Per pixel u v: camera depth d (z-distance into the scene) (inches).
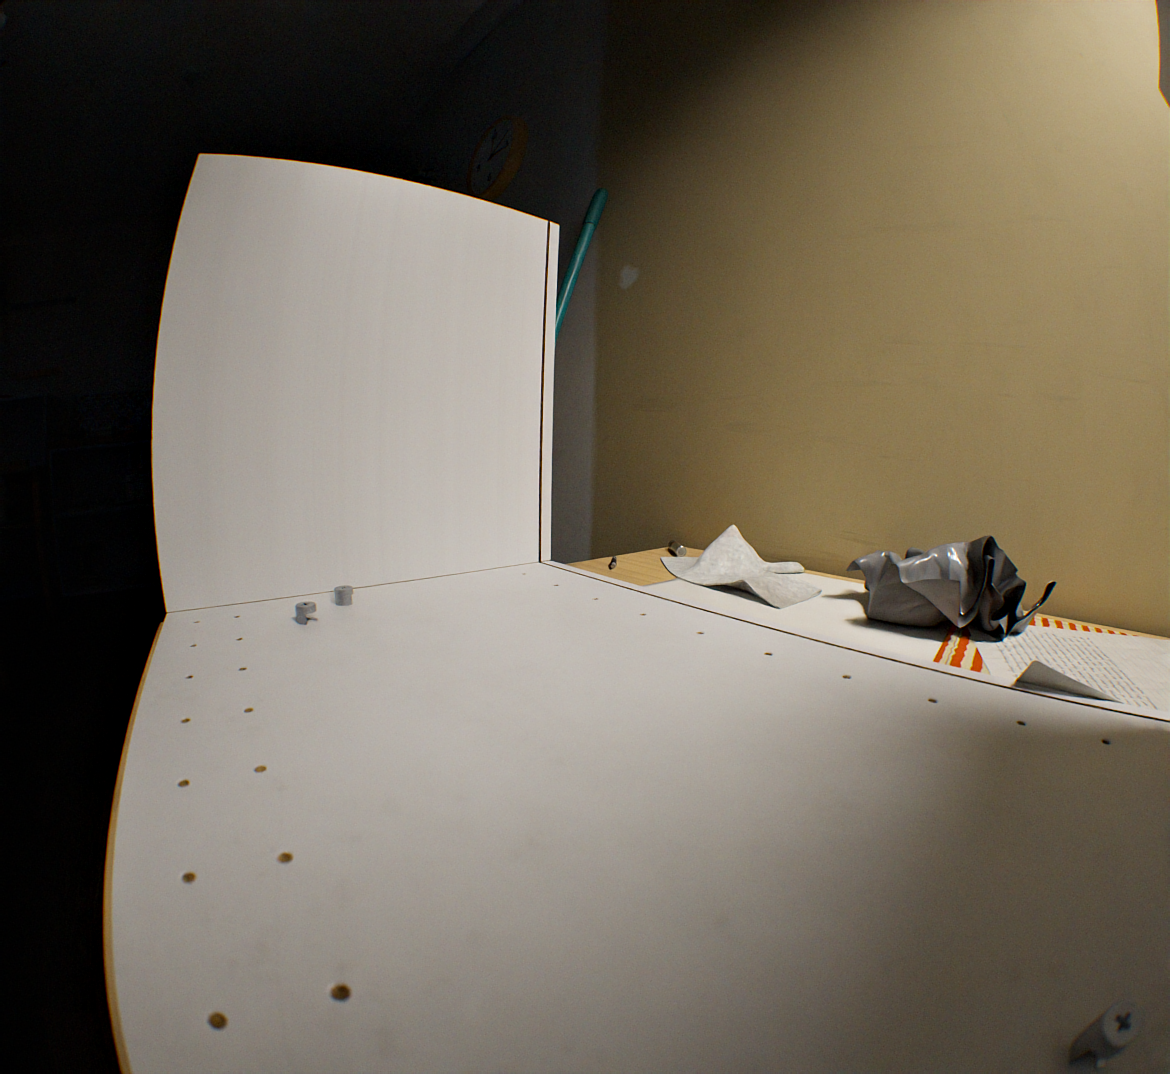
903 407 18.39
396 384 14.74
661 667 9.84
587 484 34.70
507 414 17.78
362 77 49.43
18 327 48.74
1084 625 11.88
